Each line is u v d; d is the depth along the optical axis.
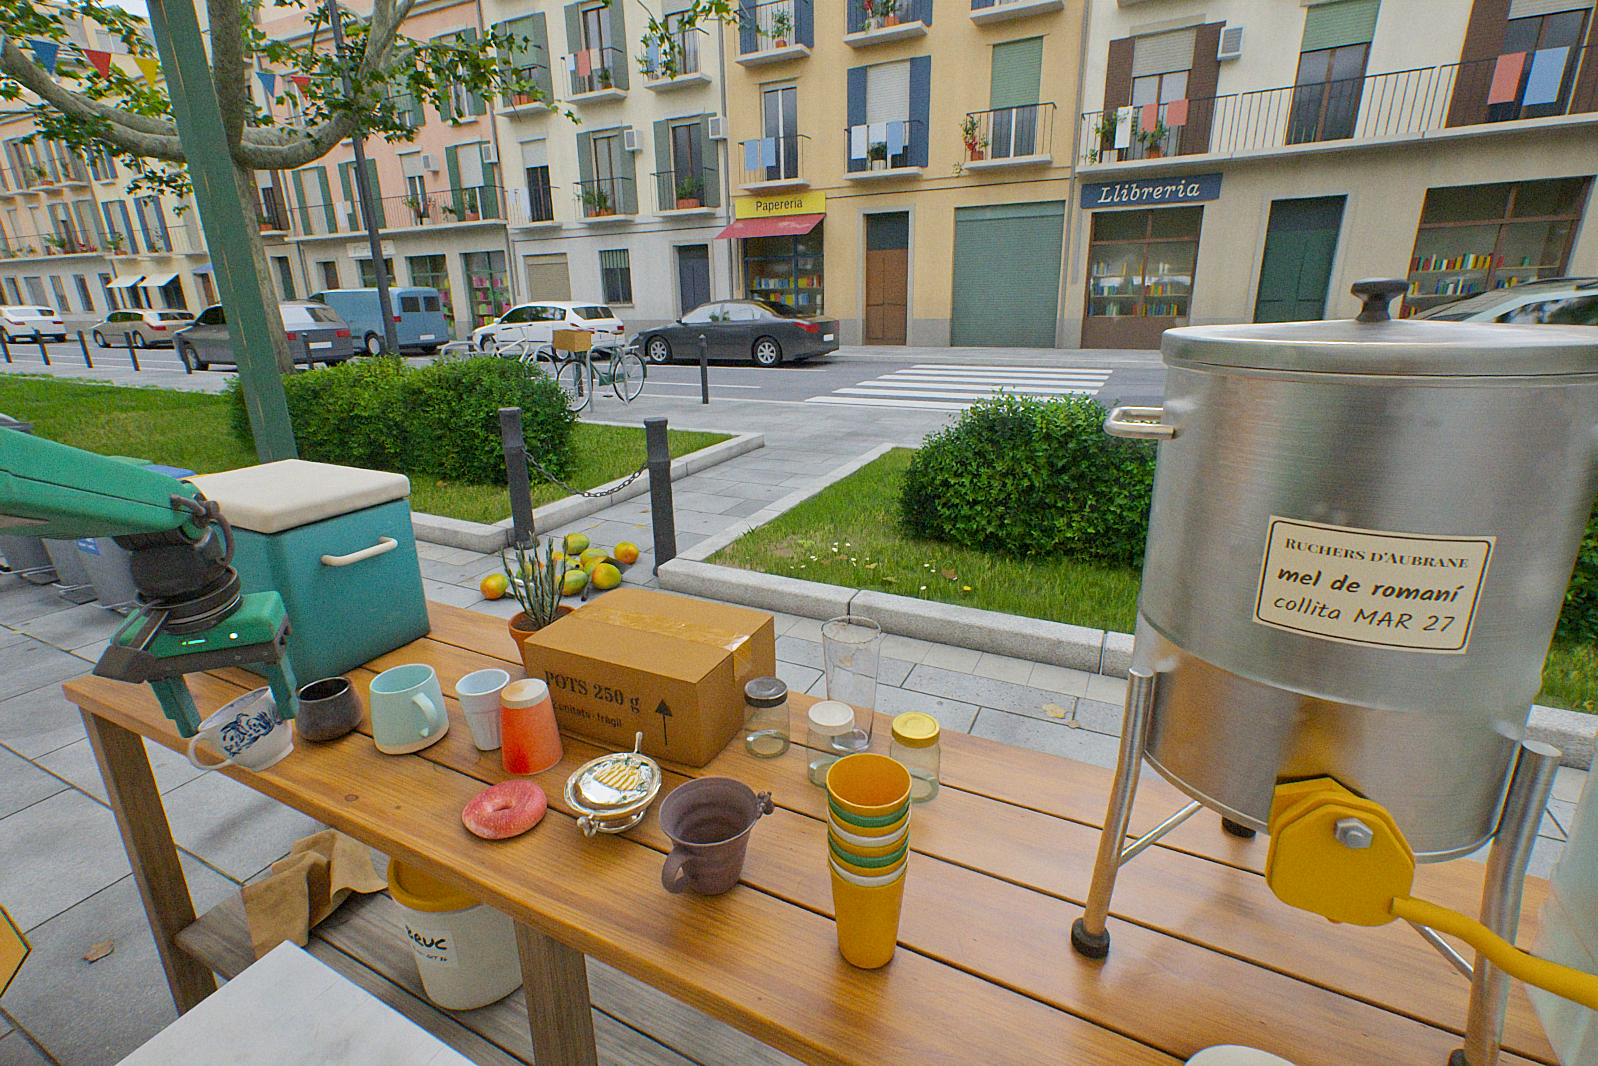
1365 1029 0.611
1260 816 0.545
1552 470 0.438
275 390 1.713
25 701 2.716
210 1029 0.643
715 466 6.165
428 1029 1.164
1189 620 0.566
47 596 3.695
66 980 1.591
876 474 5.262
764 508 4.521
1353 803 0.454
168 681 0.650
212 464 6.064
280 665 0.677
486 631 1.374
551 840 0.839
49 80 6.797
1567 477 0.443
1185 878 0.765
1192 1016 0.622
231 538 0.625
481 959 1.165
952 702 2.568
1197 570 0.554
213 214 1.573
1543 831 1.919
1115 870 0.659
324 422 5.901
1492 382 0.420
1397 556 0.462
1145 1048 0.597
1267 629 0.514
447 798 0.914
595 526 4.208
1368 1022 0.617
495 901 0.776
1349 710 0.496
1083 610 2.986
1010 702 2.557
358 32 9.007
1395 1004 0.632
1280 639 0.510
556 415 5.214
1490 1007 0.547
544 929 0.747
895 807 0.616
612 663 0.976
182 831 2.022
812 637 3.073
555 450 5.248
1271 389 0.485
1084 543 3.478
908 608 3.054
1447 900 0.736
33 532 0.481
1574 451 0.438
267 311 8.143
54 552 3.619
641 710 0.975
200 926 1.371
